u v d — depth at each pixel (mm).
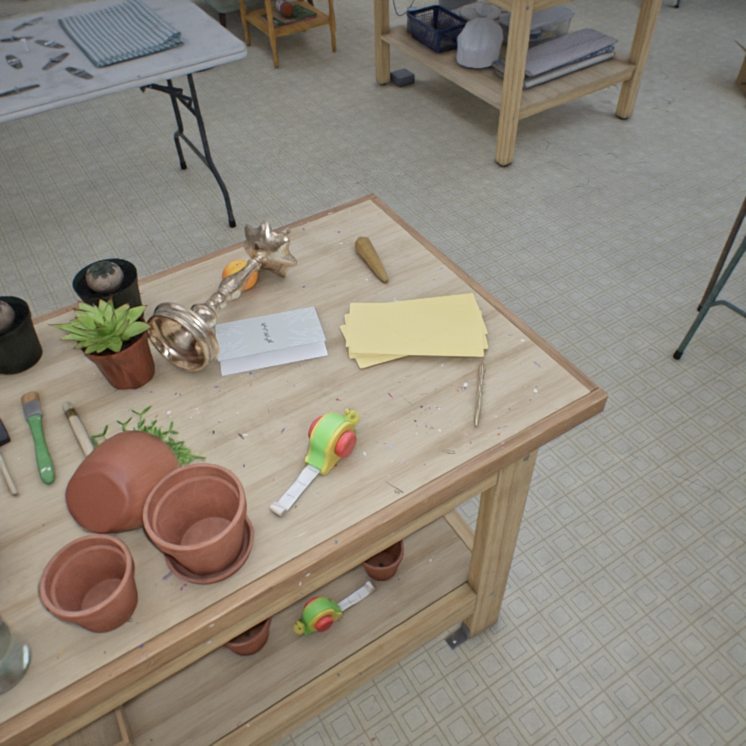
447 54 3370
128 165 3277
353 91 3734
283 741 1530
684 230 2767
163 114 3625
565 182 3041
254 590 863
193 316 1052
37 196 3115
